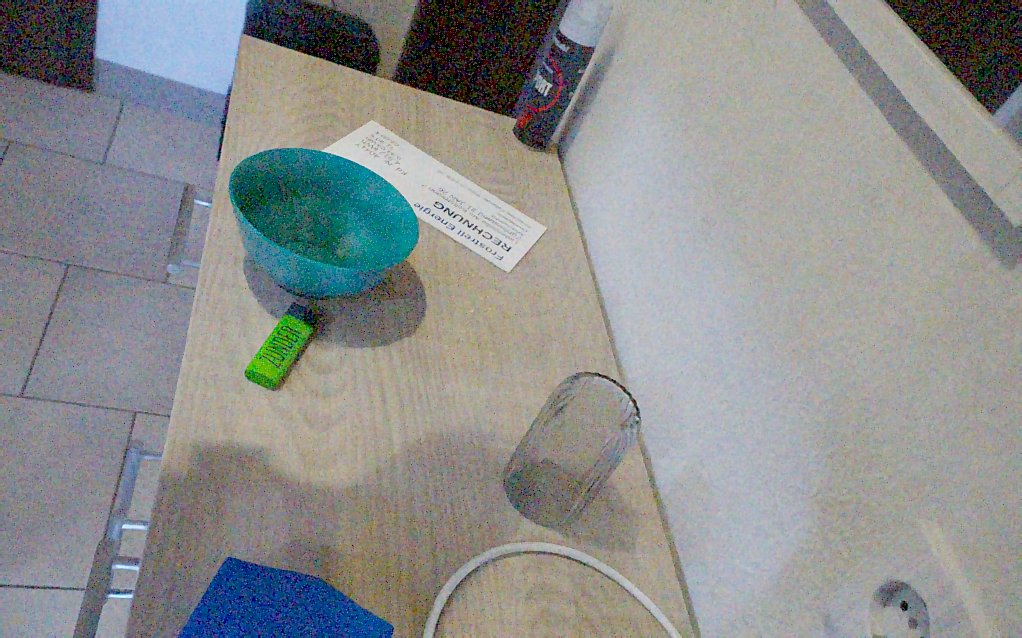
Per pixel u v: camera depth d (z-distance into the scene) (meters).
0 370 1.543
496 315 0.762
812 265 0.578
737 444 0.615
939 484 0.457
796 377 0.571
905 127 0.527
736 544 0.596
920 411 0.476
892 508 0.481
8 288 1.669
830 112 0.592
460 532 0.586
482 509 0.606
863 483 0.503
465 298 0.762
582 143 0.979
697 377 0.676
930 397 0.472
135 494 1.472
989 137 0.453
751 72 0.690
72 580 1.342
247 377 0.606
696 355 0.683
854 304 0.536
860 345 0.525
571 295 0.826
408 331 0.704
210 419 0.574
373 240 0.722
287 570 0.489
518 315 0.773
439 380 0.678
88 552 1.379
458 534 0.584
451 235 0.815
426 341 0.704
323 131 0.857
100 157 2.014
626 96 0.895
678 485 0.673
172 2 2.045
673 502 0.675
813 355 0.560
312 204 0.724
